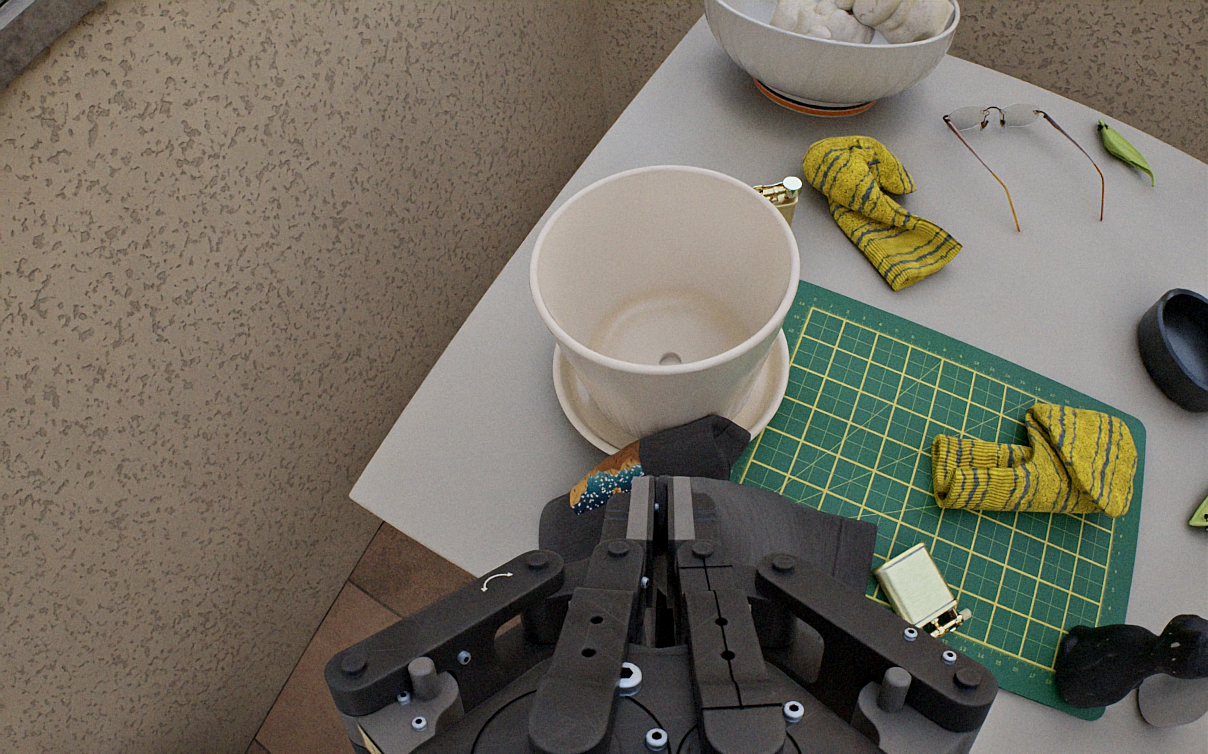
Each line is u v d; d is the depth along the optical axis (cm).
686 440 31.7
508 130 105.0
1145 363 34.8
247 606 85.8
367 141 76.1
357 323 89.3
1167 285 38.1
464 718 9.0
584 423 37.2
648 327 40.4
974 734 8.3
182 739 77.6
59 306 45.5
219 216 59.9
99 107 41.9
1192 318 35.3
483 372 41.8
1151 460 31.8
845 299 40.7
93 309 49.2
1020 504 30.1
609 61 122.5
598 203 33.7
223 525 76.3
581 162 135.8
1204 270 38.2
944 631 28.3
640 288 40.3
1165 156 45.3
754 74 47.5
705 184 32.7
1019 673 27.2
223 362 68.0
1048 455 30.4
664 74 56.7
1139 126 71.1
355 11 64.1
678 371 26.2
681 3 101.7
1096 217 42.3
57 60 36.2
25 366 43.7
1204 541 28.3
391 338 98.5
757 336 26.4
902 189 43.1
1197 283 37.7
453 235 103.3
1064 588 29.0
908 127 49.6
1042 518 31.3
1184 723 21.4
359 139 74.7
